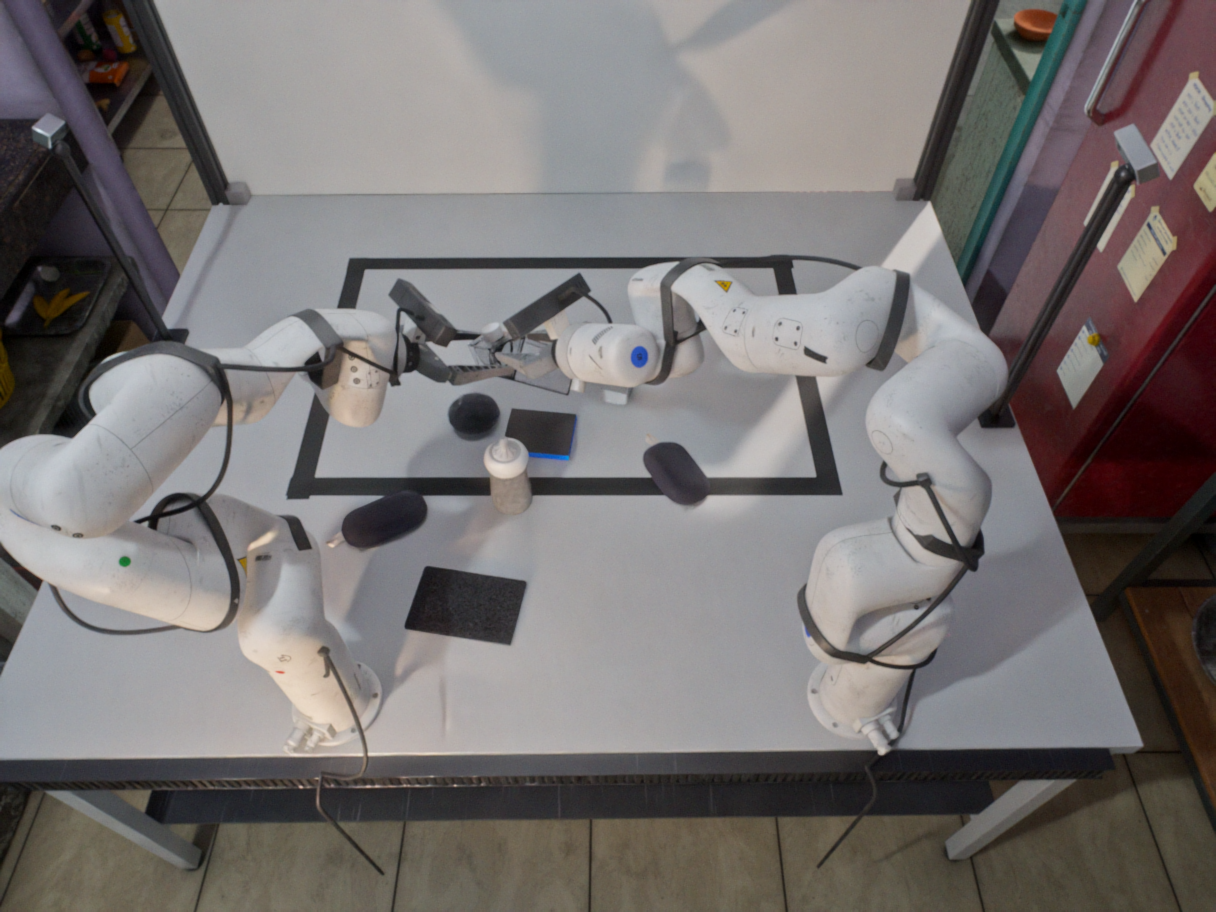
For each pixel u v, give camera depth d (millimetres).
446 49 1701
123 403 758
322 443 1516
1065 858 1780
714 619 1306
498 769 1170
